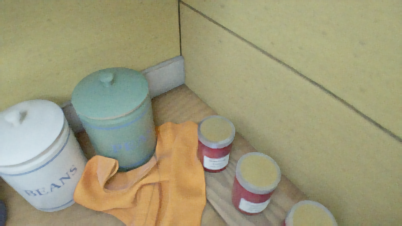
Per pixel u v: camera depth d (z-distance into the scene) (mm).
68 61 522
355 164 387
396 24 265
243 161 430
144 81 484
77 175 475
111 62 584
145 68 654
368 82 317
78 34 501
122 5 520
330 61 350
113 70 497
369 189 383
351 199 422
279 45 411
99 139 474
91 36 520
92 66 562
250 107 545
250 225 457
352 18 298
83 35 508
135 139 492
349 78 337
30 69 483
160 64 661
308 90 403
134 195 477
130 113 445
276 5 382
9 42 431
